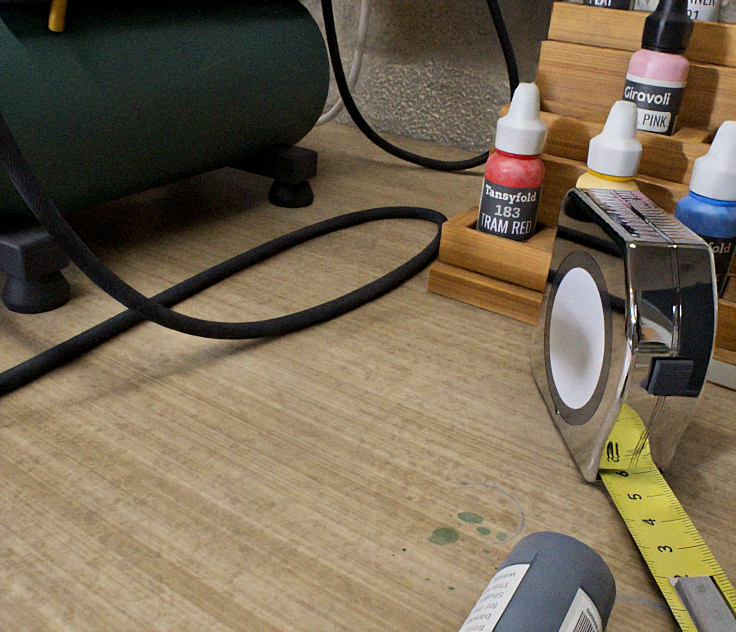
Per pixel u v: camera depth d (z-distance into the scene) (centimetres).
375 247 36.1
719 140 25.0
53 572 16.6
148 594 16.2
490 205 30.1
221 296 30.1
